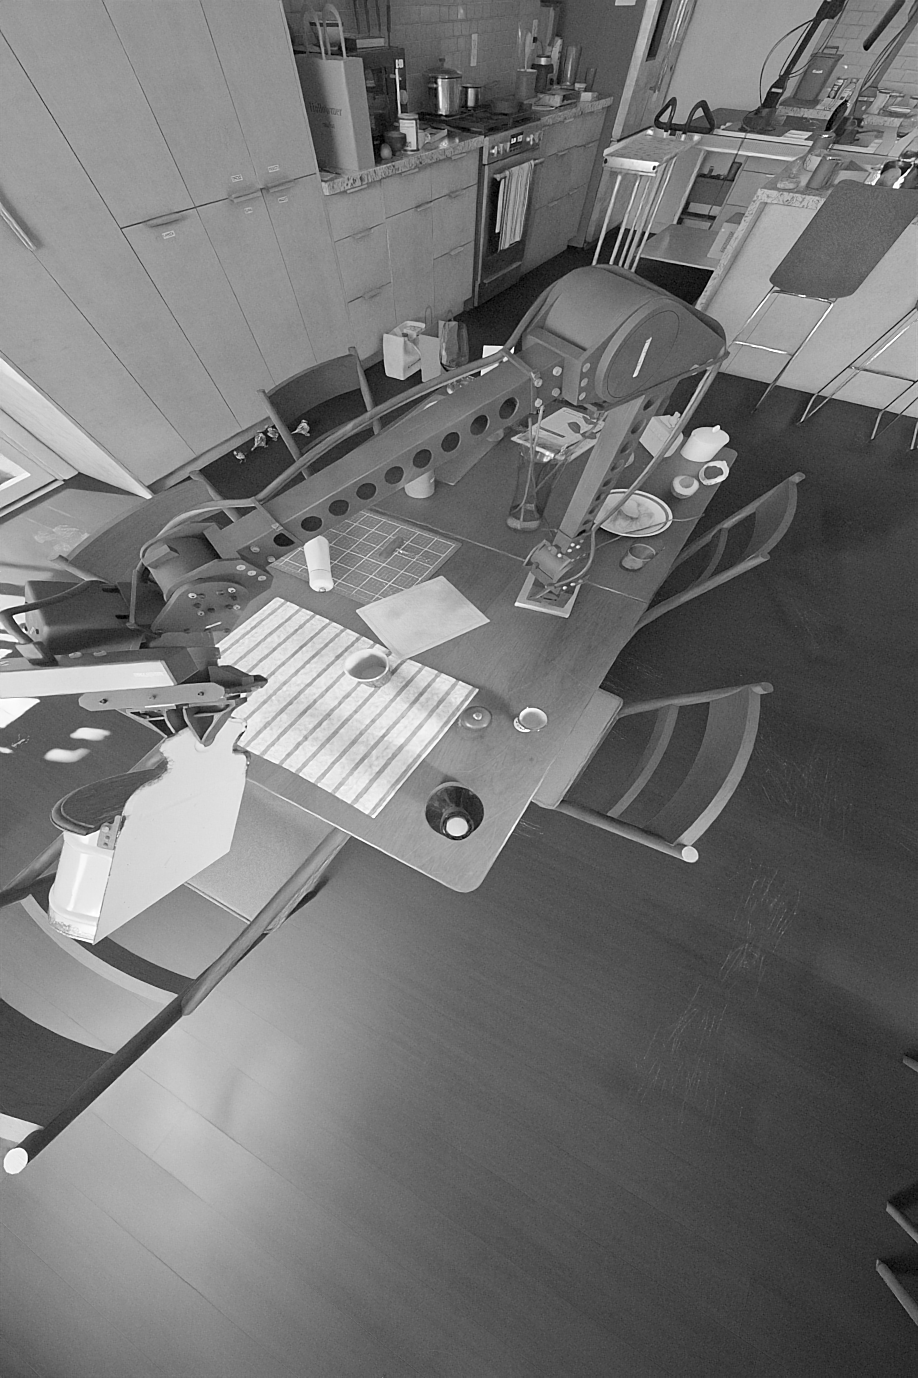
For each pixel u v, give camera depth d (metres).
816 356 2.379
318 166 1.758
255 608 0.784
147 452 1.752
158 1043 0.990
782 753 1.386
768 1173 0.905
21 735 1.360
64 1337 0.780
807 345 2.352
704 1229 0.863
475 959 1.085
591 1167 0.904
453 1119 0.936
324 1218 0.860
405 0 1.970
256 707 0.679
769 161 3.030
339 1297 0.810
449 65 2.324
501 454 1.040
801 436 2.316
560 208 3.153
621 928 1.127
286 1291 0.812
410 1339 0.787
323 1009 1.028
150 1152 0.901
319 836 0.830
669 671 1.536
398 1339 0.787
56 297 1.264
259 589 0.309
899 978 1.085
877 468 2.184
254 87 1.347
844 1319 0.810
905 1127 0.946
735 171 3.336
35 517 1.866
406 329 2.406
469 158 2.199
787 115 2.773
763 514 0.926
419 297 2.504
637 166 1.985
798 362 2.440
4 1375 0.758
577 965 1.084
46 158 1.097
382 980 1.059
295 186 1.613
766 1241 0.857
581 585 0.830
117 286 1.363
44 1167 0.887
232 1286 0.814
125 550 0.815
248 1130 0.921
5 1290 0.805
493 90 2.647
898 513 2.008
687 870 1.202
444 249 2.438
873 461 2.214
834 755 1.387
